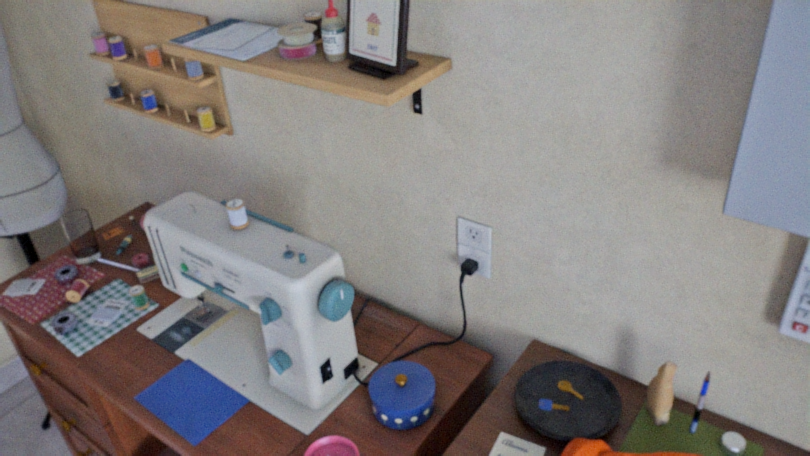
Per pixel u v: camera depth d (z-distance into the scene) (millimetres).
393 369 1216
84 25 1673
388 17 961
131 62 1525
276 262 1123
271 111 1391
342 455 1116
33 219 1687
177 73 1444
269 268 1110
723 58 811
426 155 1190
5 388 2338
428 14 1039
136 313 1472
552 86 972
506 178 1107
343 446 1131
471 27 1004
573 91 956
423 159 1199
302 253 1116
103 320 1451
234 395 1256
